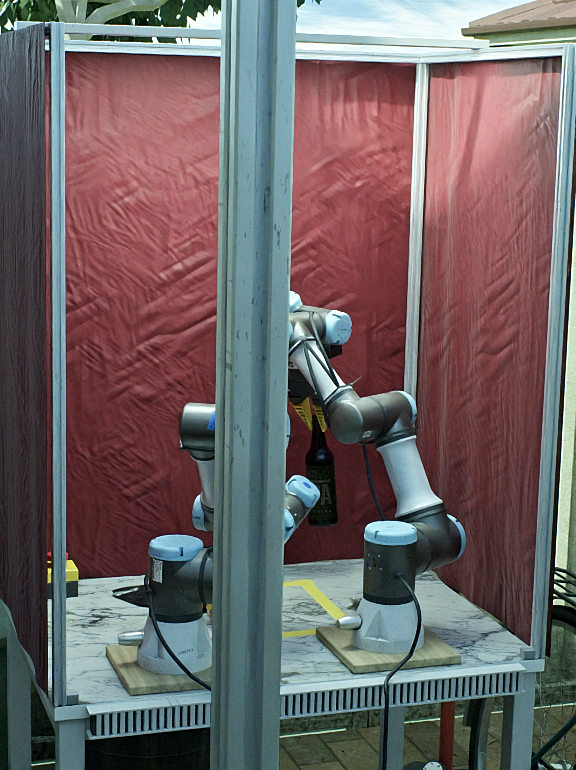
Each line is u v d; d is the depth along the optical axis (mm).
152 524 3020
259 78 734
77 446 2949
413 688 2514
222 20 743
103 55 2828
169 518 3031
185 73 2885
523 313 2665
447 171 2963
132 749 3500
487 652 2642
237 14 719
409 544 2575
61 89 2192
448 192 2961
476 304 2850
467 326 2894
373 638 2587
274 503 769
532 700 2638
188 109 2899
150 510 3013
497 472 2796
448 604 2895
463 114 2871
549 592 2612
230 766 787
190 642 2469
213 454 2496
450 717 3824
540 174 2583
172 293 2952
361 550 3175
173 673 2461
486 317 2808
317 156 2996
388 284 3091
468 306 2886
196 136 2914
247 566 771
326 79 2973
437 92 2986
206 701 2402
